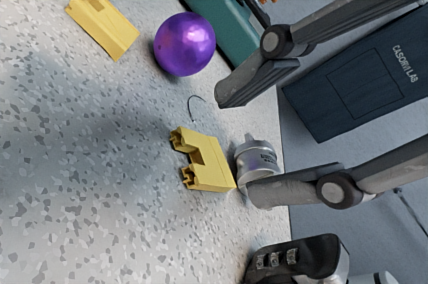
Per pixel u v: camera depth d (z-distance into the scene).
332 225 1.630
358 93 1.191
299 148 1.482
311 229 1.695
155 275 0.106
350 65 1.152
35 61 0.116
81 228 0.093
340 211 1.569
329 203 0.090
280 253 0.144
